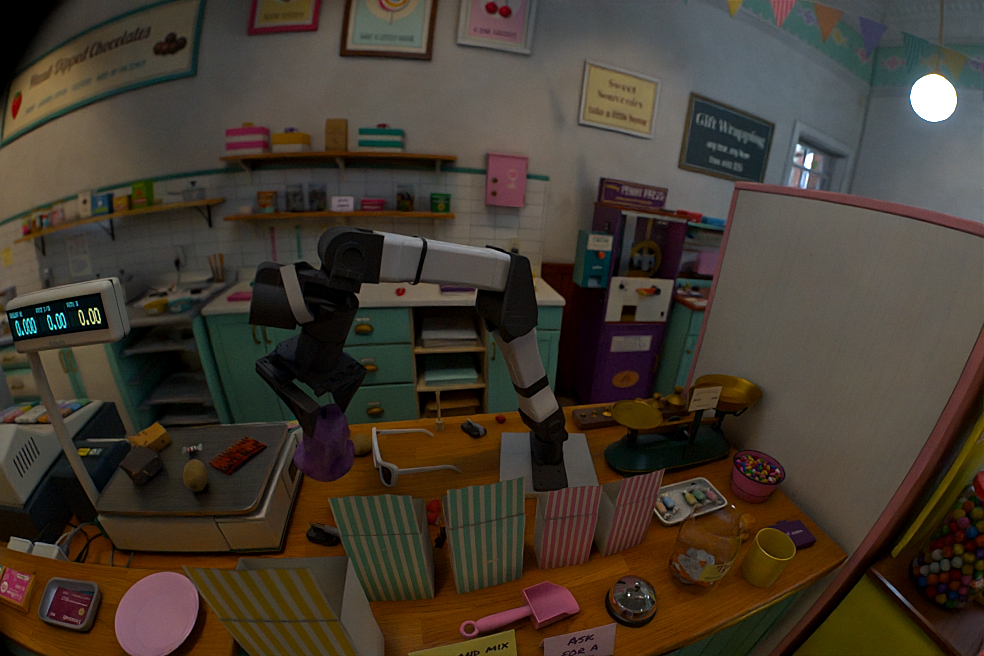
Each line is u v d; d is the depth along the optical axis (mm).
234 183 1633
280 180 1740
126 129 1173
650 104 2297
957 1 1630
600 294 2418
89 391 1208
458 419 951
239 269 1844
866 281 650
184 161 1448
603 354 2534
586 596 563
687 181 2661
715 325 1070
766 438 914
